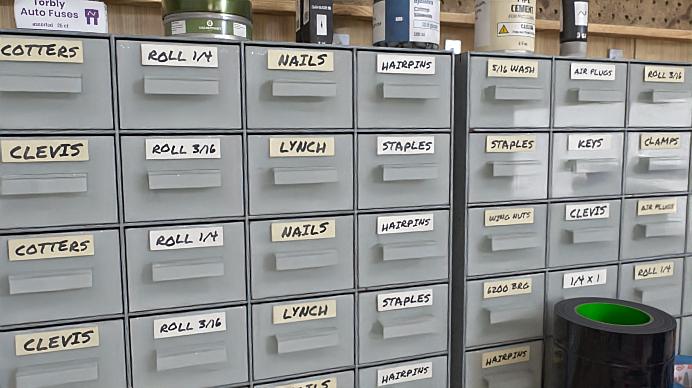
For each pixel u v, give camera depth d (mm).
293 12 631
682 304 688
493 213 580
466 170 566
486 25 588
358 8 650
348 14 647
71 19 448
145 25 601
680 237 683
